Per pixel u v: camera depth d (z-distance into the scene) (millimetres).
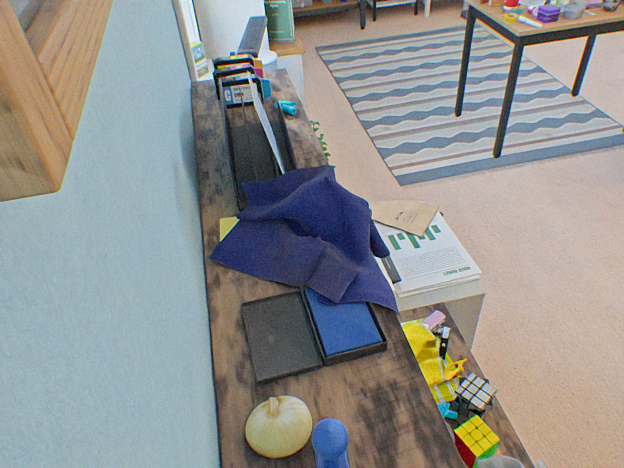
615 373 1829
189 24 1971
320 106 3521
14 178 123
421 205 1468
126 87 370
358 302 573
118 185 288
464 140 3069
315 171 717
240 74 992
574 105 3316
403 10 4936
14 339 138
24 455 132
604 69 3703
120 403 217
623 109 3250
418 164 2903
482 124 3201
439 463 445
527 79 3641
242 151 848
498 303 2105
